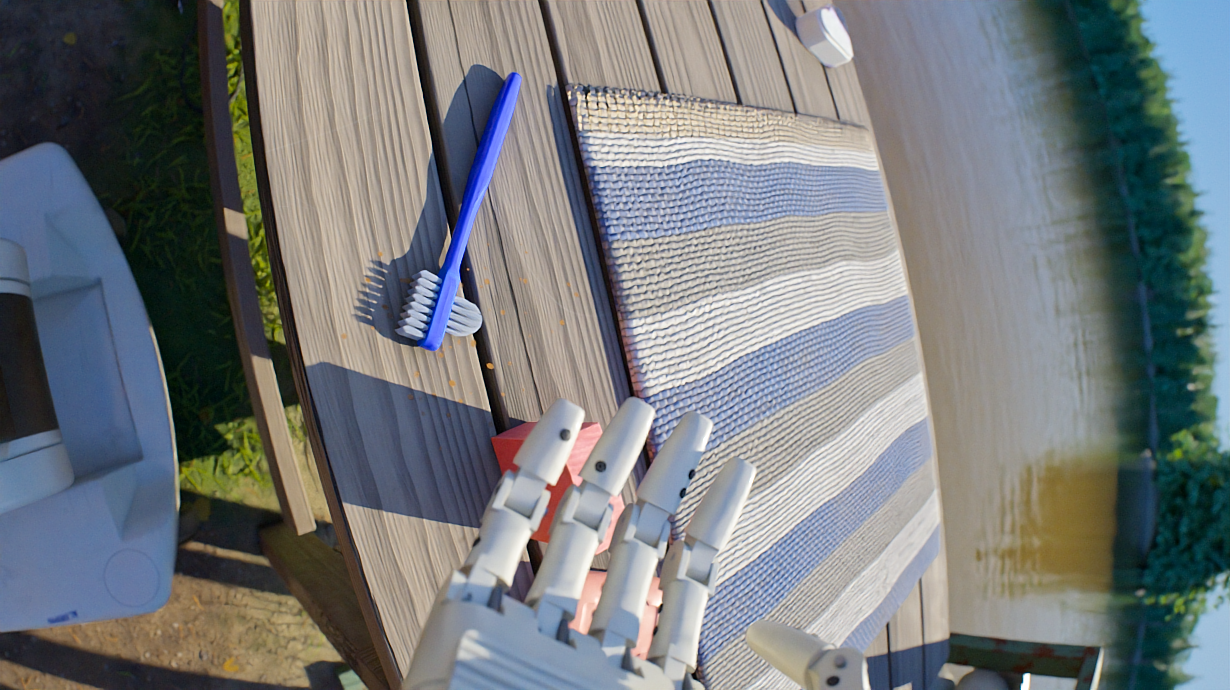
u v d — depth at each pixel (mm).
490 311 337
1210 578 37926
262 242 992
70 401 554
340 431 277
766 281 489
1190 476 40391
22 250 355
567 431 174
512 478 171
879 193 665
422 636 127
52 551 464
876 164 673
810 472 502
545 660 124
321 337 277
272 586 929
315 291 277
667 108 443
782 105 565
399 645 279
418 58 335
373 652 349
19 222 474
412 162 316
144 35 862
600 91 404
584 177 397
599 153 389
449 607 132
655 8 462
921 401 677
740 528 436
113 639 737
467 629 121
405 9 321
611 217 389
